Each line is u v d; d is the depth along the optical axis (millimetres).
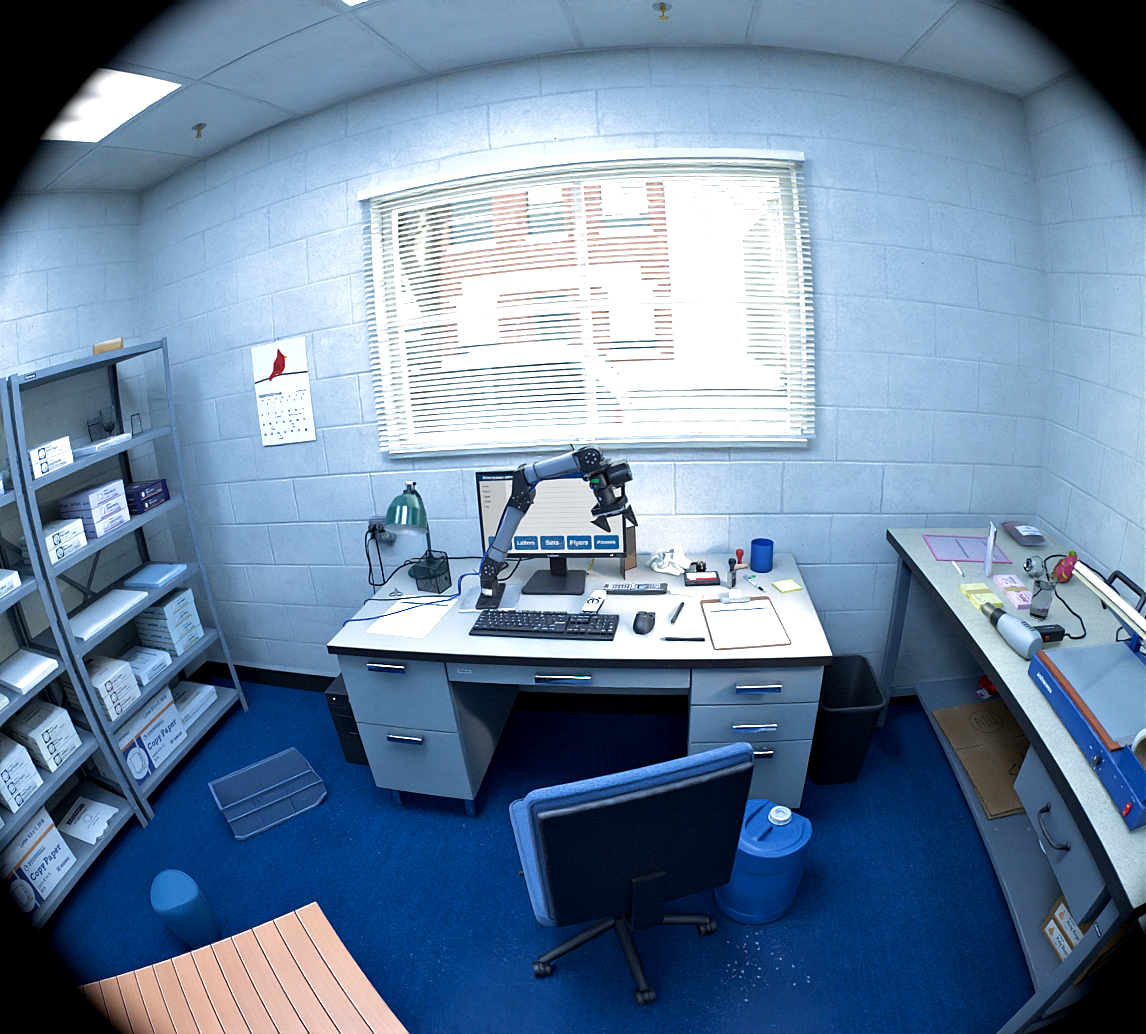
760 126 1804
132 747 1925
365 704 1936
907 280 1921
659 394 2177
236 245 2180
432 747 1957
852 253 1925
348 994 968
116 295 2140
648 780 1042
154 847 1752
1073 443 1789
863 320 2005
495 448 2335
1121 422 1443
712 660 1680
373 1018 917
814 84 1700
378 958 1475
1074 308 1630
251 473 2546
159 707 2137
